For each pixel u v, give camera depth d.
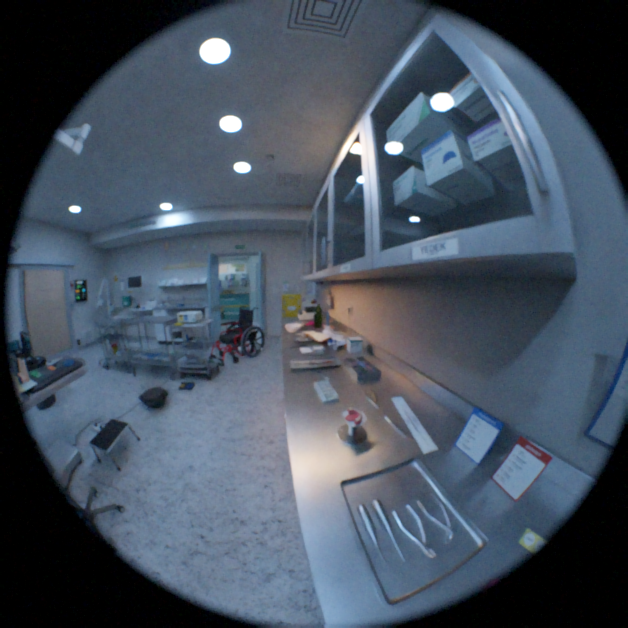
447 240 0.259
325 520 0.204
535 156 0.061
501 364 0.362
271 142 1.483
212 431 1.266
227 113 0.919
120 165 0.873
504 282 0.360
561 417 0.139
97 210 1.354
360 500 0.248
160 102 0.467
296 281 4.362
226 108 0.854
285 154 1.741
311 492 0.274
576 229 0.122
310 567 0.100
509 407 0.306
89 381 1.108
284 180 2.373
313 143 1.562
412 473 0.299
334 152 1.733
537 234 0.108
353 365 0.953
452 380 0.549
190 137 1.060
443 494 0.213
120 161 0.817
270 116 1.083
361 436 0.454
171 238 3.370
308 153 1.751
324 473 0.330
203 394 1.818
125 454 0.596
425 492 0.236
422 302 0.734
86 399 0.807
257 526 0.519
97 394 1.003
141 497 0.363
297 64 0.538
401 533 0.153
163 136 0.868
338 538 0.162
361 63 0.519
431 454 0.346
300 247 4.275
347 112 1.074
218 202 2.814
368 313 1.257
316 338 1.469
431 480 0.261
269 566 0.275
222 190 2.405
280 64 0.520
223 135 1.203
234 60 0.389
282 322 2.126
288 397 0.670
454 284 0.556
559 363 0.184
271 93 0.803
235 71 0.493
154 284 3.385
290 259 4.254
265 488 0.815
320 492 0.275
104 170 0.751
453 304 0.565
